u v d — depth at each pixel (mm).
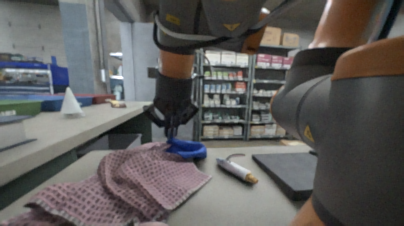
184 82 258
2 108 458
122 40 2232
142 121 1329
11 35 4646
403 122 68
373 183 78
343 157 92
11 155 245
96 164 327
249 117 3073
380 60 75
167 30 197
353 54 89
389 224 74
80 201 190
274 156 365
